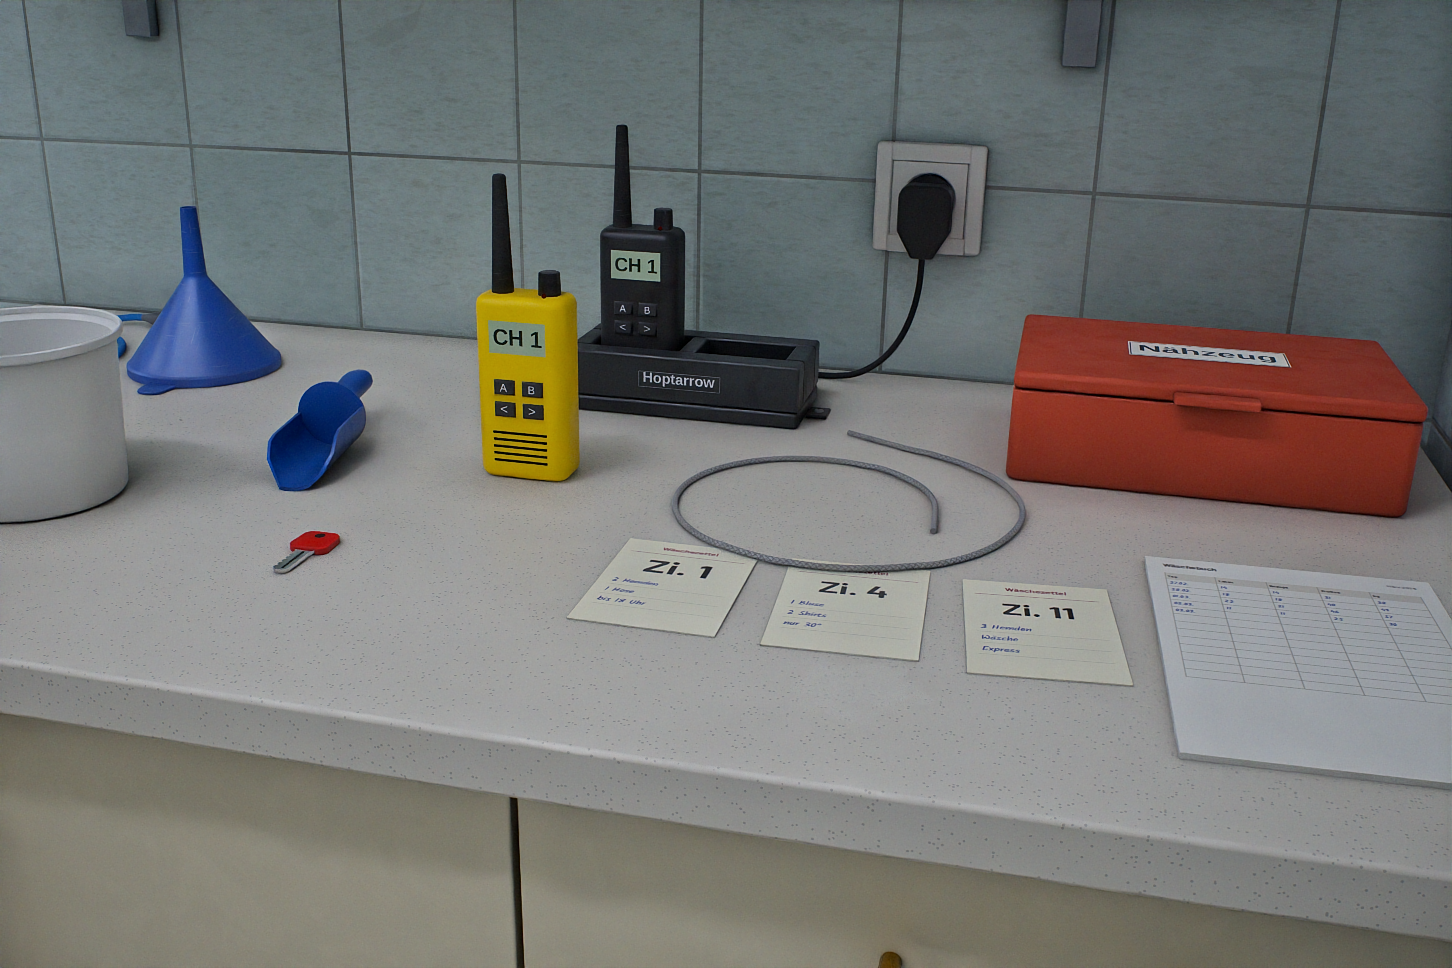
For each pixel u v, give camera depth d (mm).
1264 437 840
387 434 951
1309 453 837
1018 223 1051
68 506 799
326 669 638
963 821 546
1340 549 793
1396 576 758
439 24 1105
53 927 720
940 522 820
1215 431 846
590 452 924
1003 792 554
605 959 638
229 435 943
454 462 901
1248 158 997
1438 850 520
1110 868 538
